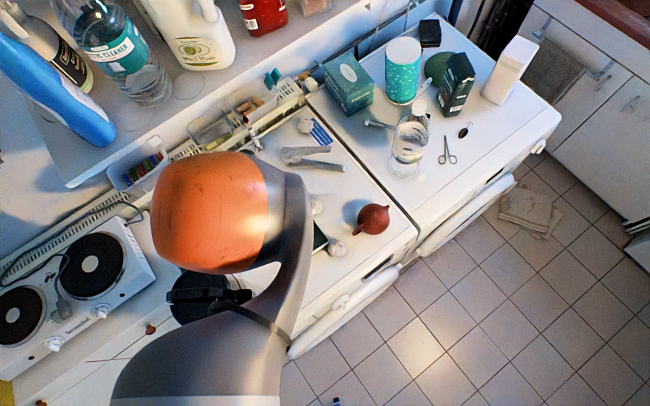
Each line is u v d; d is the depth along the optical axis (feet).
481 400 5.163
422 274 5.894
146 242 3.483
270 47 2.260
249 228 1.091
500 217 6.045
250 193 1.094
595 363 5.223
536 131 3.608
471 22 5.686
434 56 3.996
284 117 3.985
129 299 3.287
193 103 2.144
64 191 3.280
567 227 5.990
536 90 5.450
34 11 2.138
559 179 6.313
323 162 3.621
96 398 4.185
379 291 4.678
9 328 3.010
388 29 4.469
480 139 3.624
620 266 5.694
